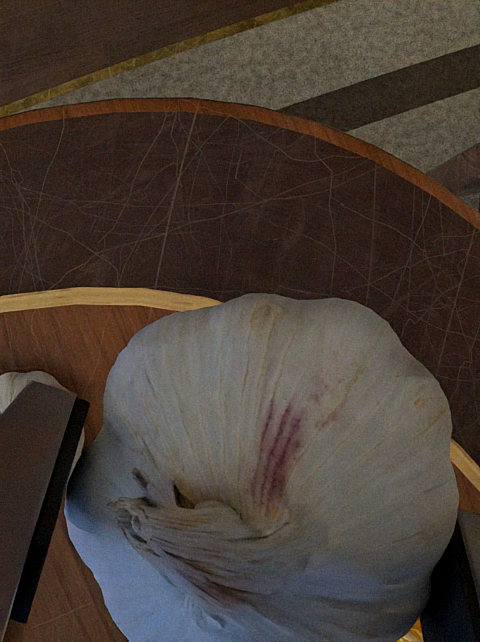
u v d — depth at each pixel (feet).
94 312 1.384
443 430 0.413
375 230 1.412
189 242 1.394
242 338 0.400
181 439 0.383
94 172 1.386
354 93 3.905
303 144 1.406
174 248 1.393
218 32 3.868
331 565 0.374
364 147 1.417
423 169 3.921
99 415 1.383
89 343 1.383
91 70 3.835
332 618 0.390
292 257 1.404
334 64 3.901
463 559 0.432
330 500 0.376
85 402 0.444
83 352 1.383
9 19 3.815
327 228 1.407
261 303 0.417
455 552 0.436
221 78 3.870
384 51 3.916
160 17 3.856
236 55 3.875
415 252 1.416
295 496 0.373
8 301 1.376
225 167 1.399
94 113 1.387
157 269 1.391
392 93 3.916
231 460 0.376
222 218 1.398
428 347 1.416
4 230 1.377
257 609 0.375
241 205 1.400
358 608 0.395
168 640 0.401
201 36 3.863
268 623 0.381
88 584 1.380
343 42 3.905
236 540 0.356
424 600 0.426
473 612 0.400
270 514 0.367
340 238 1.409
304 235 1.405
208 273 1.396
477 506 1.419
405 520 0.387
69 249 1.383
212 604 0.366
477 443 1.420
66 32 3.830
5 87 3.812
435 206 1.419
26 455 0.392
